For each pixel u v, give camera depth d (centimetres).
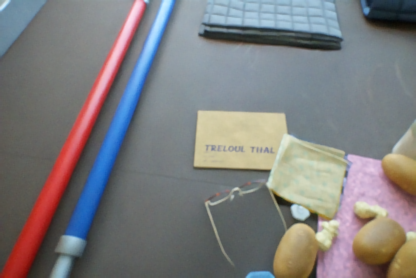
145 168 64.8
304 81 80.2
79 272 52.8
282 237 56.4
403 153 63.4
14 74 81.2
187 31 92.4
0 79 80.1
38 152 67.0
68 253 49.3
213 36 90.8
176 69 82.6
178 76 81.1
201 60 84.8
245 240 56.1
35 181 62.9
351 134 70.2
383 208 59.3
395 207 59.4
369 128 71.3
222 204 60.1
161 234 56.7
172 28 93.2
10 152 67.0
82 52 86.5
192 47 88.0
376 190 61.5
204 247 55.3
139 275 52.5
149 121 72.2
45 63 83.8
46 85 78.9
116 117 66.0
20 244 50.3
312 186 60.5
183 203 60.2
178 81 80.0
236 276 52.5
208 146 67.6
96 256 54.3
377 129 71.1
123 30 83.9
